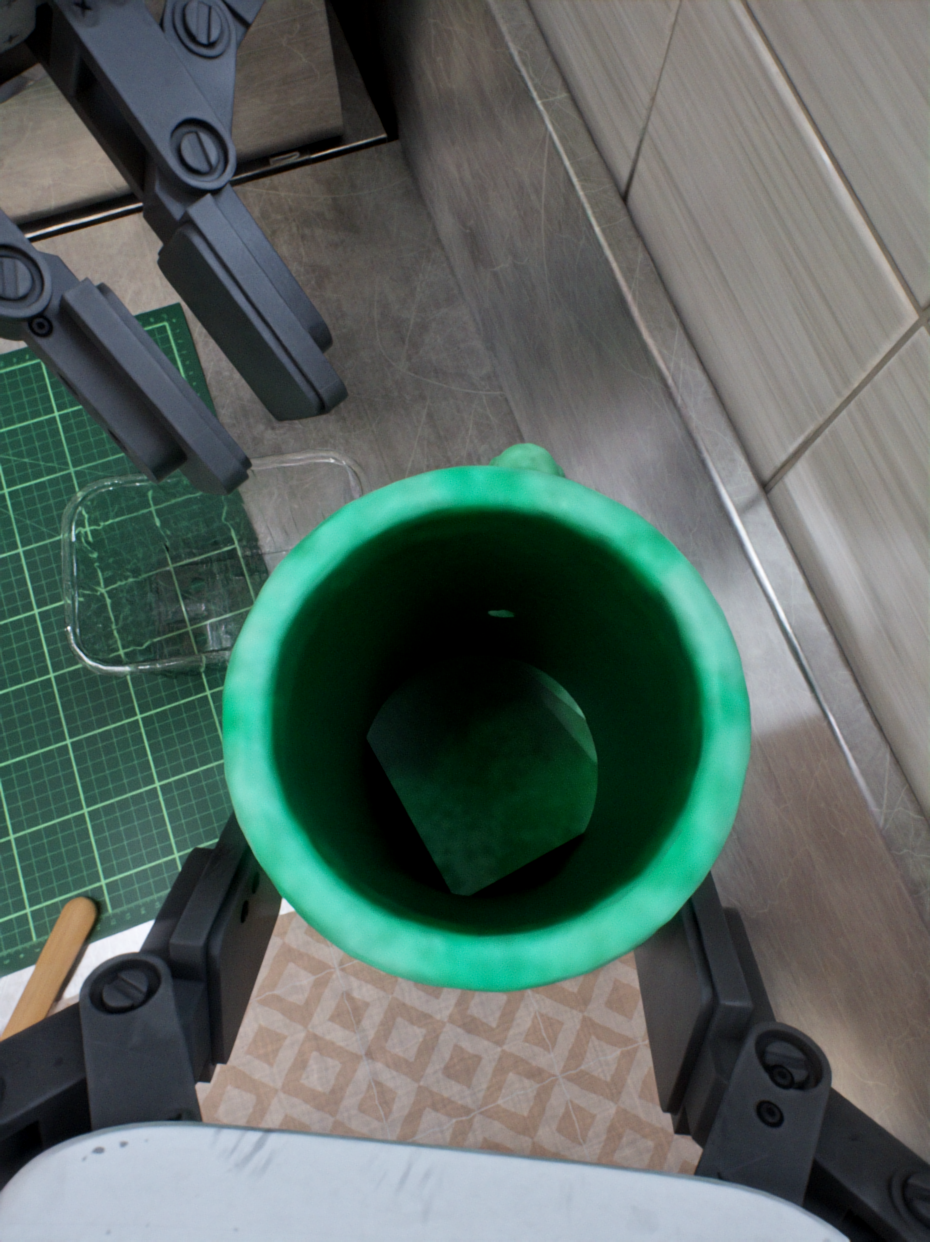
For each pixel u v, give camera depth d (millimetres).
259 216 667
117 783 550
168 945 127
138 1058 105
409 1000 520
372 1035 515
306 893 105
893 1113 379
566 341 450
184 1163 87
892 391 247
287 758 117
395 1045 514
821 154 243
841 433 278
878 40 209
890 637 291
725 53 269
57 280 132
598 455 463
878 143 221
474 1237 83
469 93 466
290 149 685
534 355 518
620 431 417
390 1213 84
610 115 360
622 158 362
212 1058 132
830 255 253
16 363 626
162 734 558
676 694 125
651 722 142
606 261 363
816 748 327
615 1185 90
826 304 263
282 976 523
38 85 559
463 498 122
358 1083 508
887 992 341
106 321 129
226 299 142
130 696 564
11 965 520
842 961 375
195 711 563
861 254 240
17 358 627
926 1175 106
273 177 677
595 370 422
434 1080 509
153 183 138
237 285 139
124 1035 107
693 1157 502
